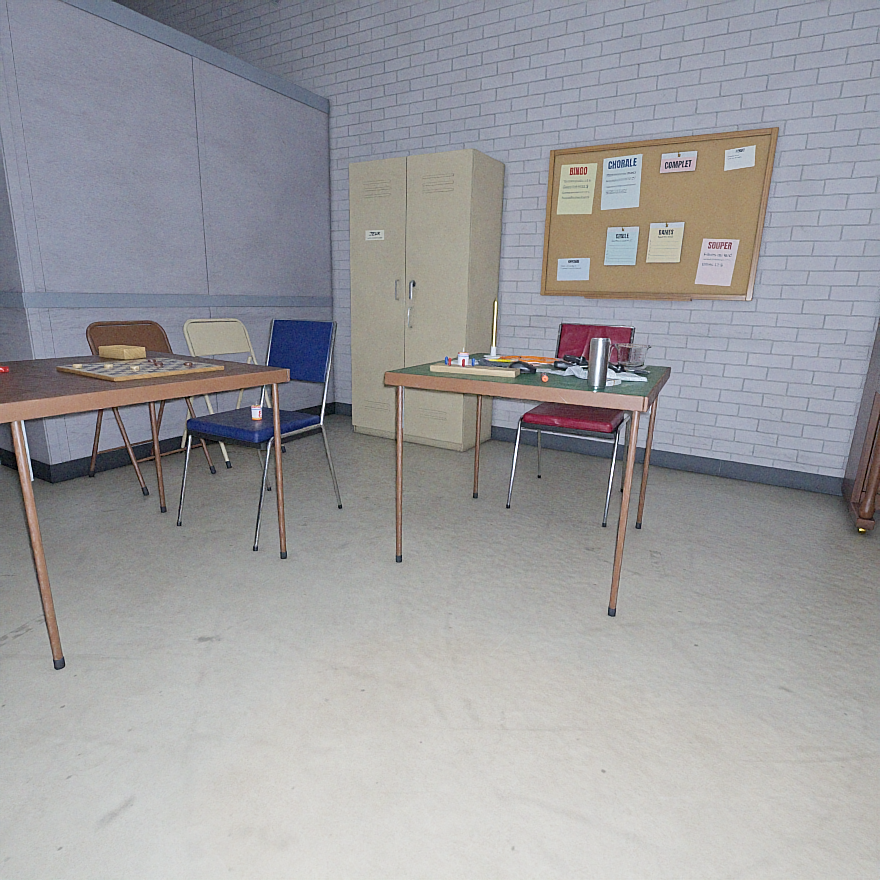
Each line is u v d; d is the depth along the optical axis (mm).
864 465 2556
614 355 2773
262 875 937
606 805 1088
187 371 1718
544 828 1037
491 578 1971
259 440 2101
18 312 2616
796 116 2686
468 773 1155
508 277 3618
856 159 2606
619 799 1101
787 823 1054
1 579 1865
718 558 2169
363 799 1088
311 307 4208
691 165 2940
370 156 3949
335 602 1790
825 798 1109
